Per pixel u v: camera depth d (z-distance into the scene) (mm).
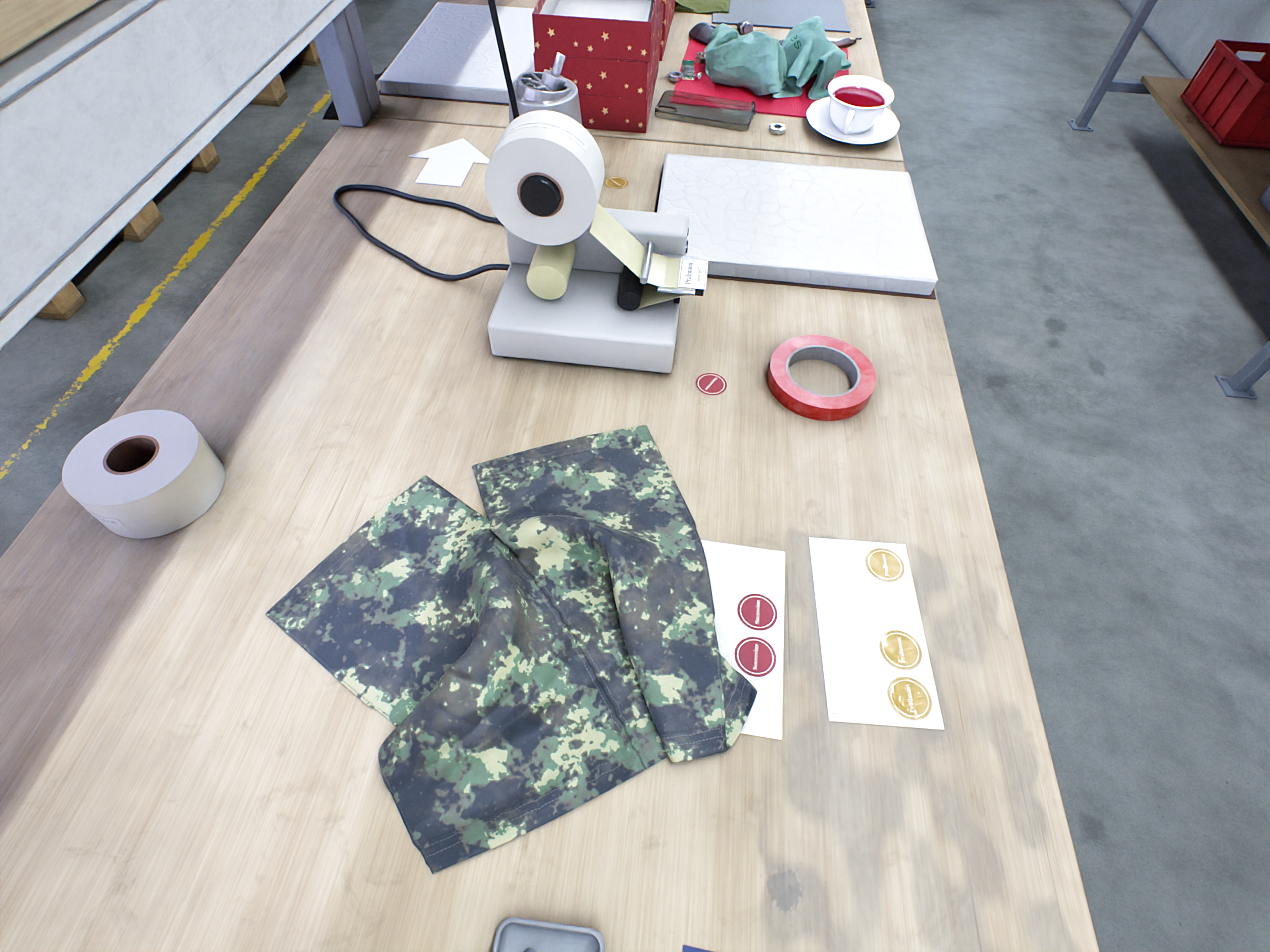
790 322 809
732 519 635
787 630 569
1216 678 1494
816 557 611
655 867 461
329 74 1007
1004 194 2694
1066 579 1637
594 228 675
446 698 497
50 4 301
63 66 314
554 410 713
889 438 701
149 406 702
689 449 685
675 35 1320
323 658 542
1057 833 480
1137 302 2296
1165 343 2172
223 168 2664
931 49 3543
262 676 534
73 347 2035
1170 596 1616
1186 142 2995
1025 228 2551
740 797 489
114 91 343
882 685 541
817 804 487
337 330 780
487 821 473
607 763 499
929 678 546
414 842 465
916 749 512
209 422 691
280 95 2985
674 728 505
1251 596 1621
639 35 969
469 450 677
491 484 650
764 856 466
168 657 541
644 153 1042
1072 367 2092
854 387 718
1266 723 1437
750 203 923
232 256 2324
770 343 785
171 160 385
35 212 309
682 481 661
